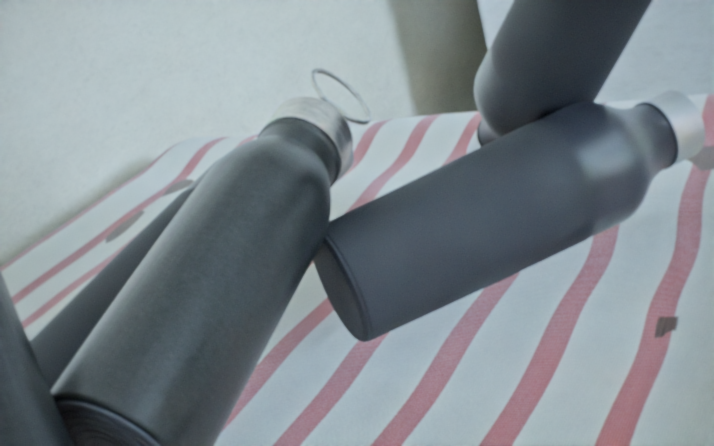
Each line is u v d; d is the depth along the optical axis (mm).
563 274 558
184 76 1241
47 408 298
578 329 495
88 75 1078
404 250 464
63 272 814
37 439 279
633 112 529
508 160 489
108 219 916
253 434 486
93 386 323
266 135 472
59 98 1036
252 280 385
